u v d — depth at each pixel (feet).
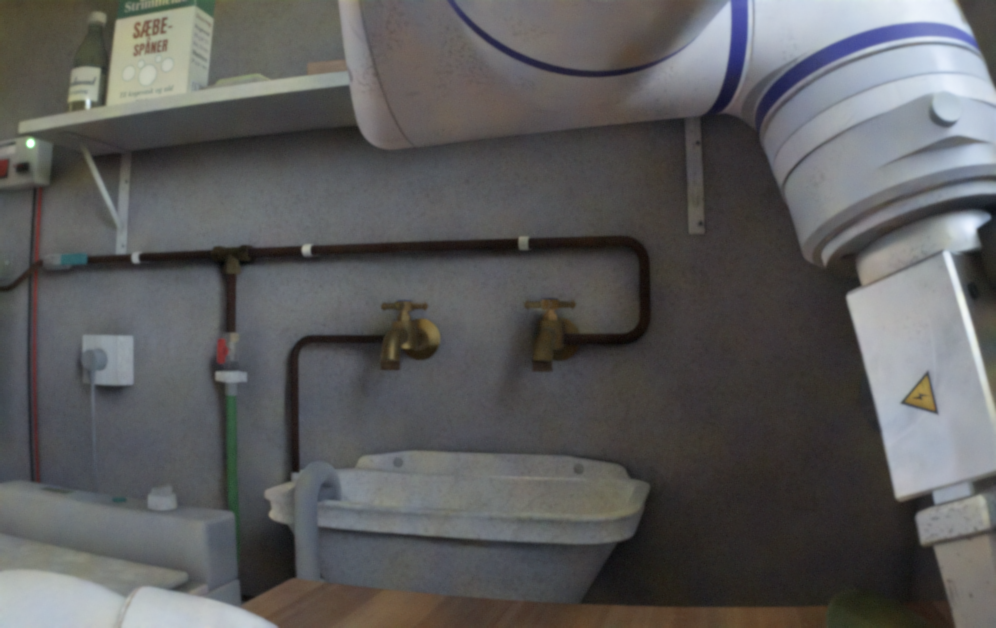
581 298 3.794
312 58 4.190
